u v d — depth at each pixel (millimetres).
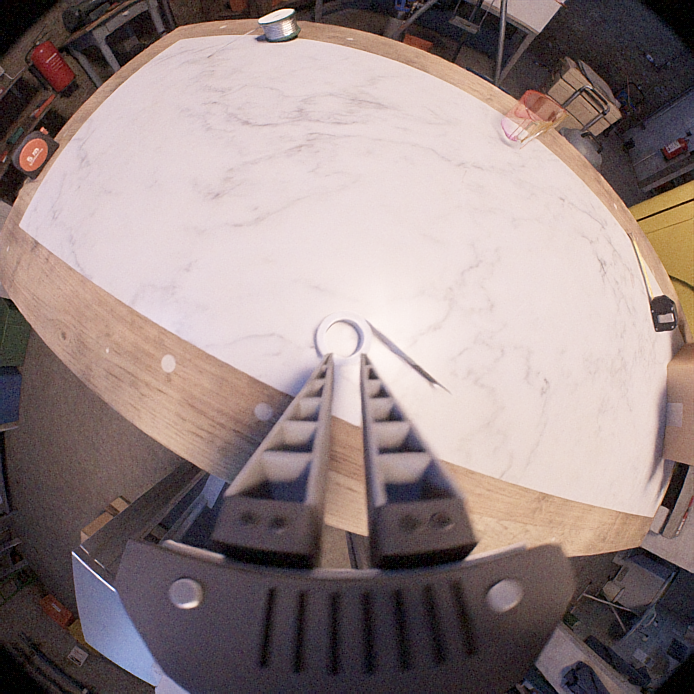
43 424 777
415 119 197
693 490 404
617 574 1263
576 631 817
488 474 195
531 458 201
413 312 190
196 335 172
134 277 165
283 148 182
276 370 178
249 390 178
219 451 174
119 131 158
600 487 219
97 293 162
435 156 198
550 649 672
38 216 142
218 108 174
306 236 182
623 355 225
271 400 179
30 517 672
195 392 173
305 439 82
